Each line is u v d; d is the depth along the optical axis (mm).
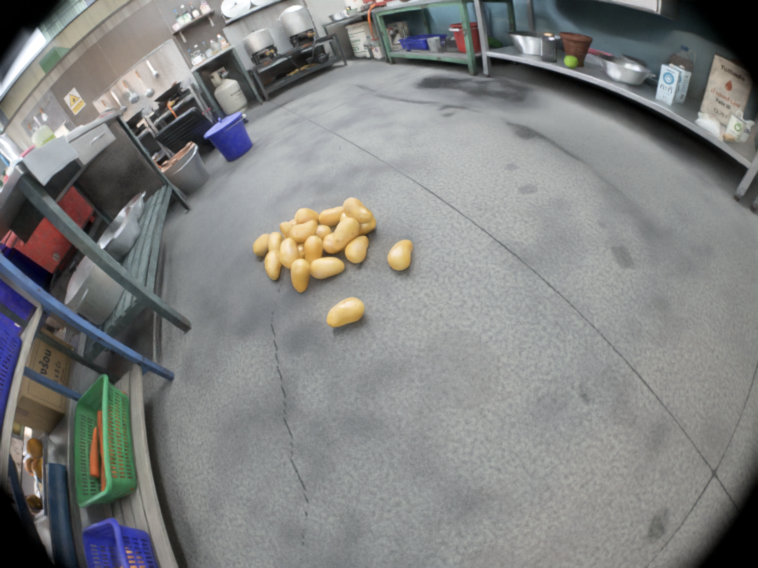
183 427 650
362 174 1082
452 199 867
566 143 909
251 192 1288
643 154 772
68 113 1529
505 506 387
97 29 1141
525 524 352
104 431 413
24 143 1240
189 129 1822
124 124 907
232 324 821
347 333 698
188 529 457
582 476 366
